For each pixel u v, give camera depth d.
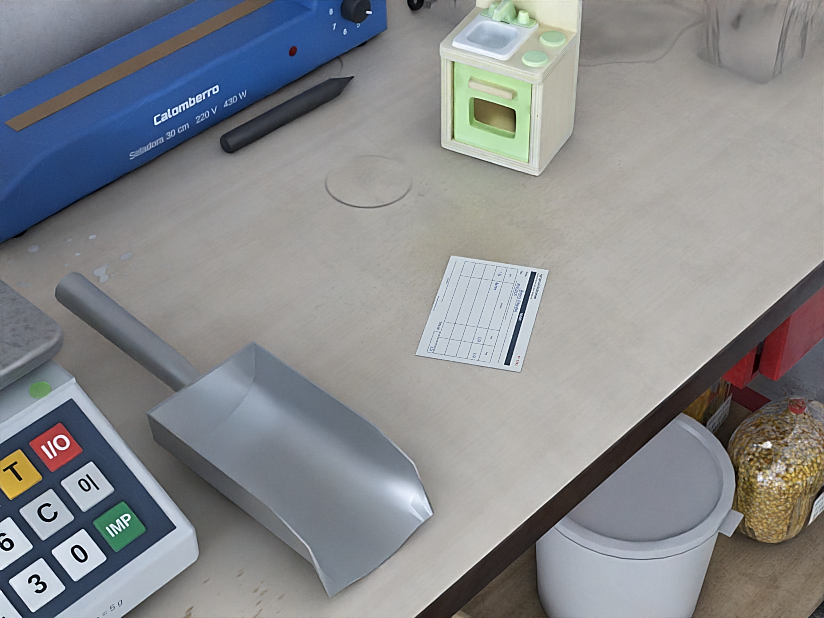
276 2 1.194
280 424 0.916
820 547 1.678
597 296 1.017
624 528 1.458
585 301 1.014
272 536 0.863
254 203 1.099
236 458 0.906
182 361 0.911
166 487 0.892
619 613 1.517
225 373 0.907
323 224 1.079
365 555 0.849
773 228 1.071
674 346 0.979
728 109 1.184
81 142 1.065
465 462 0.904
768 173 1.120
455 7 1.306
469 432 0.923
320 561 0.836
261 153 1.146
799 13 1.293
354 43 1.240
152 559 0.802
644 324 0.996
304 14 1.182
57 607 0.773
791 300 1.030
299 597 0.830
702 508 1.476
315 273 1.038
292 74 1.201
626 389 0.950
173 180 1.121
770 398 1.964
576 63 1.116
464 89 1.103
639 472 1.512
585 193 1.104
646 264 1.042
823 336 1.199
